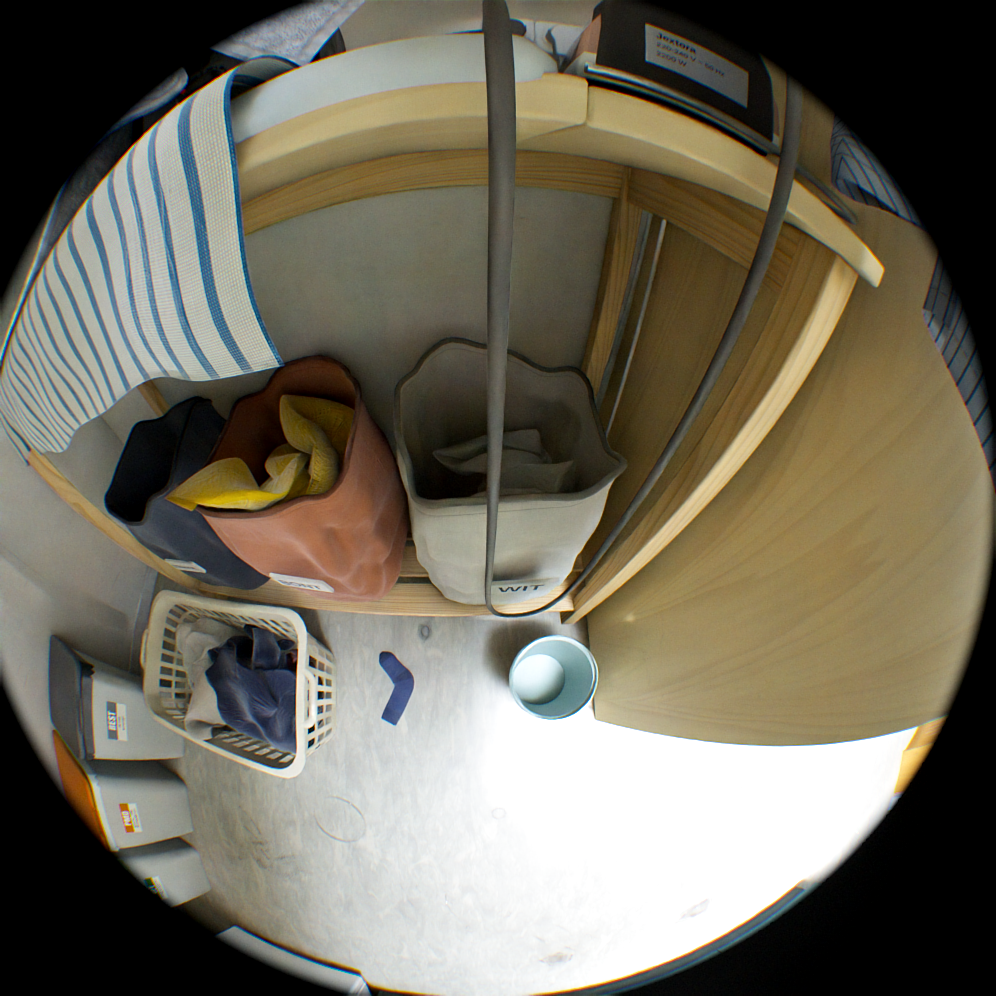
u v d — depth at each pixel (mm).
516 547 408
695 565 346
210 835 314
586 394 476
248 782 485
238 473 355
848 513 128
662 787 506
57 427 92
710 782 481
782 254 107
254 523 357
